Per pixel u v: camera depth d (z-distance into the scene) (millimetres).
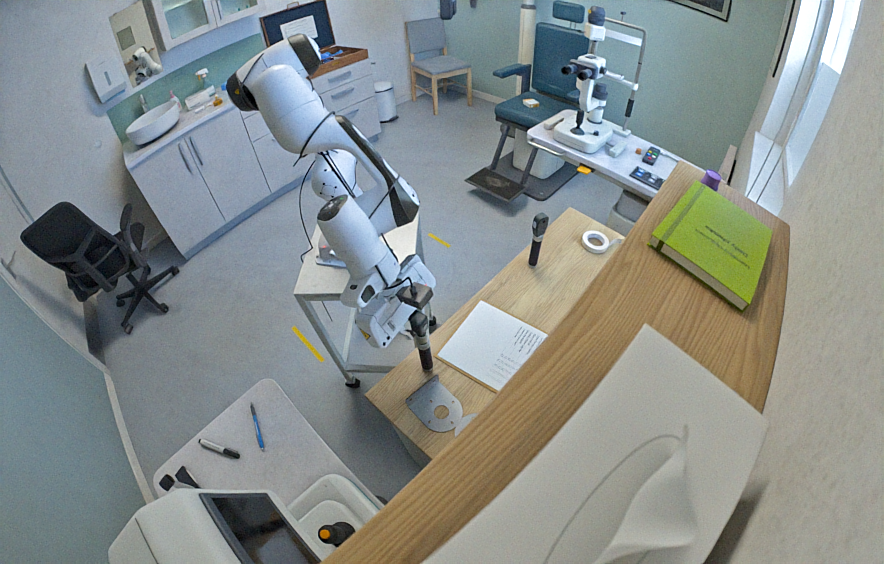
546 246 1170
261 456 724
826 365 164
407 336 760
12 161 1041
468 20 3053
